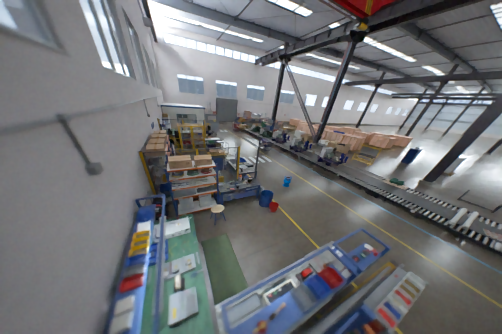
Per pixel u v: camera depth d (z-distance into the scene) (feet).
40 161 3.033
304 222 13.237
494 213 17.338
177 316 5.169
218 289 8.004
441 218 14.787
